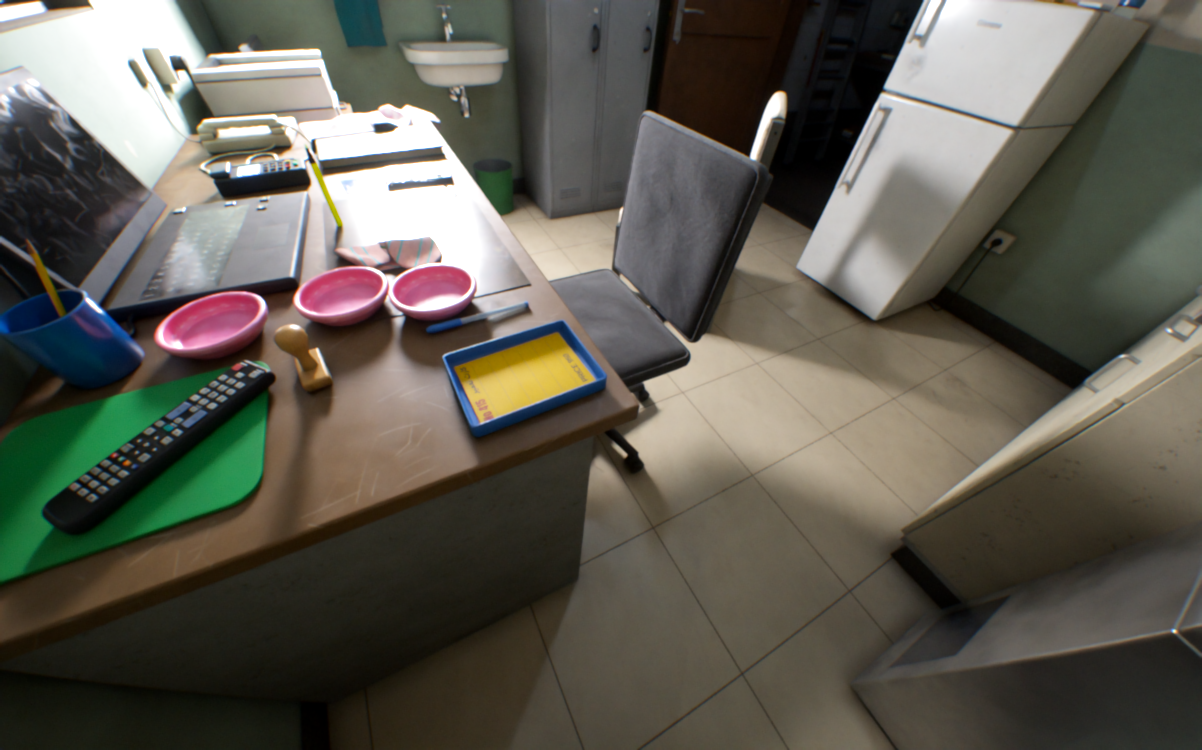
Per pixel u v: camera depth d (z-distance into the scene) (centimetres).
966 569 91.2
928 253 156.3
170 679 44.4
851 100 348.8
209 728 51.7
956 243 163.5
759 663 90.7
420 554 51.2
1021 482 76.5
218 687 51.5
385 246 63.9
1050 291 161.8
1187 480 55.7
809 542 111.7
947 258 170.7
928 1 124.9
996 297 179.6
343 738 77.4
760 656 91.7
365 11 168.6
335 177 88.1
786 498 121.1
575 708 83.4
